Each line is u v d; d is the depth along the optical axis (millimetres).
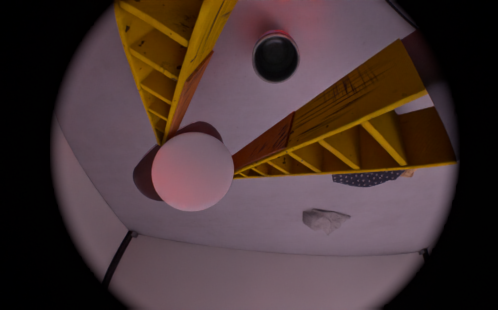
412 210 659
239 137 516
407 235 781
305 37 352
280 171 86
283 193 647
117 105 484
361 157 63
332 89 59
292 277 852
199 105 466
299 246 889
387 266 867
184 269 866
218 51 383
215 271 868
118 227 903
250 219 769
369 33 331
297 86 415
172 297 751
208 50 56
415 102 403
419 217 687
